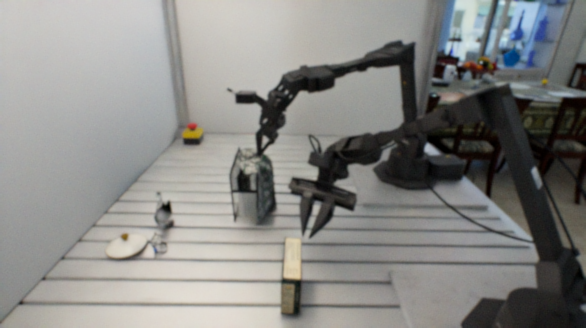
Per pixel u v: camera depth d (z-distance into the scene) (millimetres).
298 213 872
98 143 814
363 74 1350
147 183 1002
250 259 704
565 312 410
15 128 566
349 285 641
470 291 617
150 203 898
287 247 609
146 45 1074
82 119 749
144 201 913
